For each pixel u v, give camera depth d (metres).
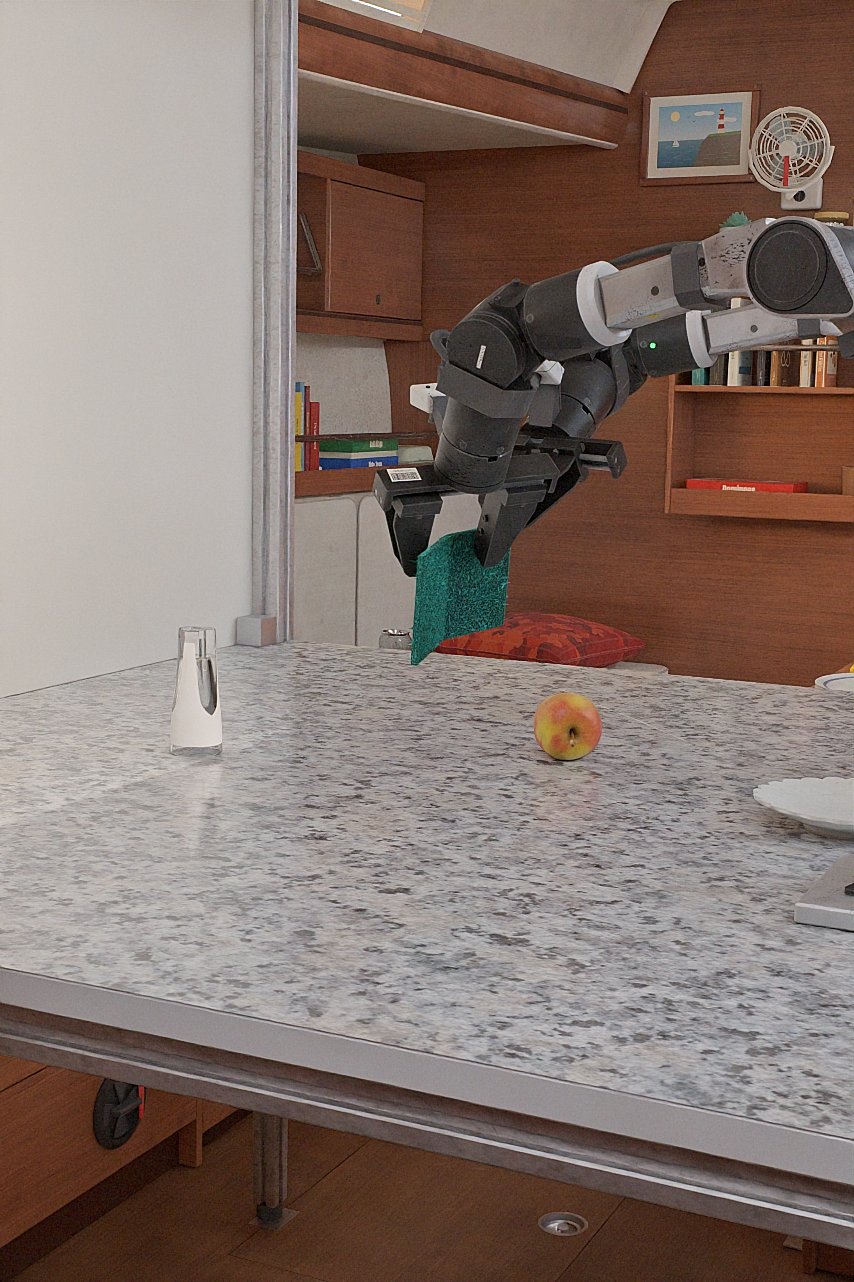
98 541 1.928
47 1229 2.221
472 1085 0.853
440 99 3.363
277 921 1.067
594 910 1.102
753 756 1.584
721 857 1.235
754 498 3.936
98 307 1.897
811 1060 0.862
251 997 0.934
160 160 1.979
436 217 4.385
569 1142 0.854
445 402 1.374
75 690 1.854
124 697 1.818
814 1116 0.795
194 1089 0.939
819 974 0.990
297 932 1.046
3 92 1.734
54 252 1.823
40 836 1.256
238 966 0.983
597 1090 0.824
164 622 2.057
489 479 1.334
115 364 1.932
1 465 1.772
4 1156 2.083
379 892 1.132
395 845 1.249
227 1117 2.599
